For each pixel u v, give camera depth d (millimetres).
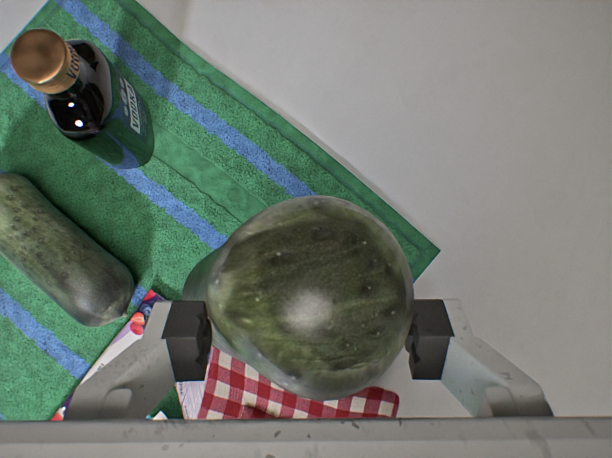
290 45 427
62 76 282
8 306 405
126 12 426
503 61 424
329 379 123
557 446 100
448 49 425
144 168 414
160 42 424
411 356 147
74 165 415
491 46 425
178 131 417
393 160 417
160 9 431
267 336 120
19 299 406
